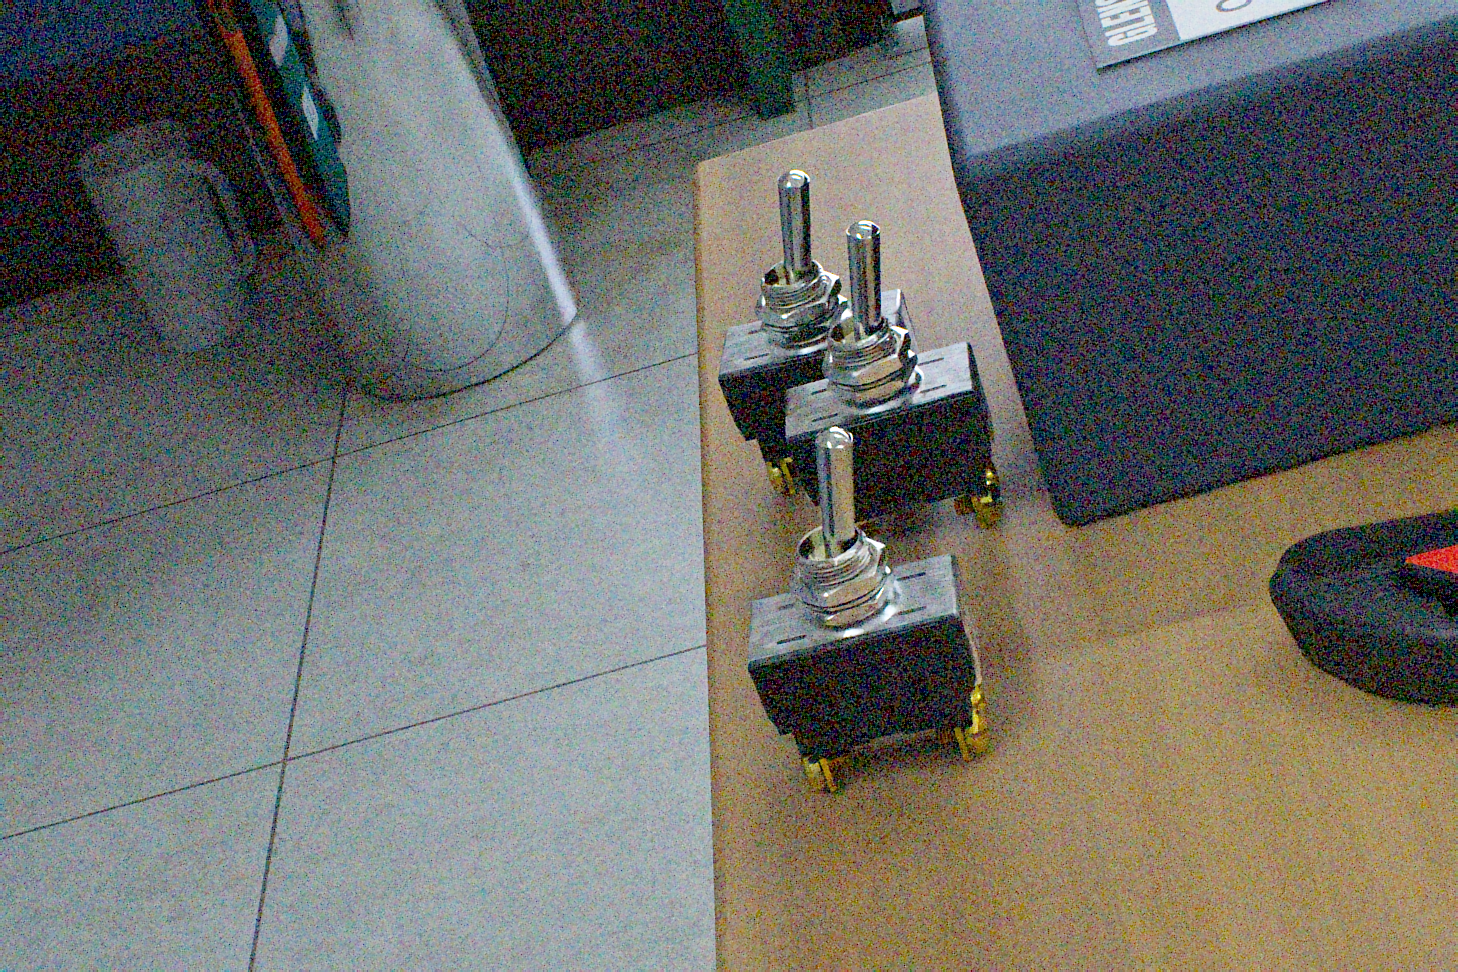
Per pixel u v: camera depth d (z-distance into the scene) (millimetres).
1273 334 547
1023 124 536
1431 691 492
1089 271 540
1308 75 523
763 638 513
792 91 2760
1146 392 552
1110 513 565
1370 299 544
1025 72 553
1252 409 554
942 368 568
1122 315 544
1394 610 493
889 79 2734
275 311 2720
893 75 2738
